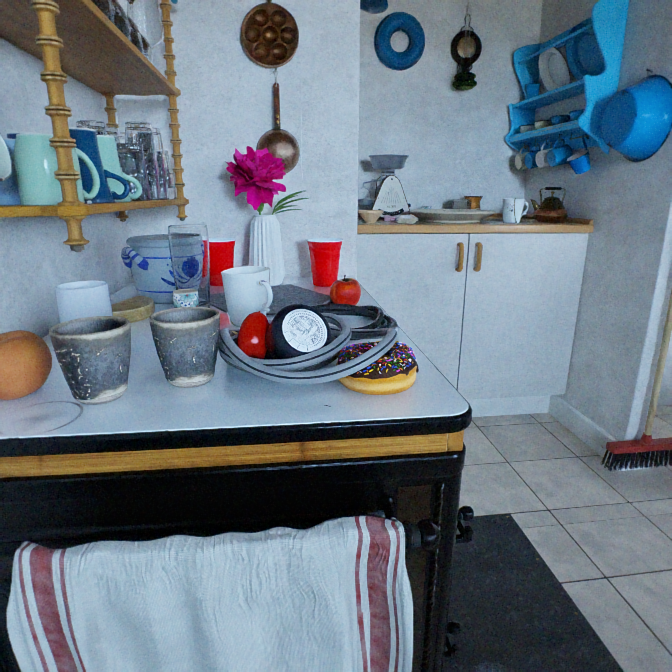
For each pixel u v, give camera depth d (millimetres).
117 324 582
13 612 419
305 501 560
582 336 2028
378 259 1875
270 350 607
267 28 1197
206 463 531
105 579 434
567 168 2089
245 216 1341
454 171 2397
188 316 634
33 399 562
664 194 1561
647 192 1635
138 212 1303
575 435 2072
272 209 1344
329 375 529
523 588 1259
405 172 2370
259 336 617
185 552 437
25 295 774
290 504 559
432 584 614
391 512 550
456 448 564
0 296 702
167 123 1249
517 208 1972
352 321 910
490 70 2279
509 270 1953
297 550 445
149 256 1010
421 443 556
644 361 1691
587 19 1880
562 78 2067
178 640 466
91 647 439
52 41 506
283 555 447
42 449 477
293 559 446
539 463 1857
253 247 1238
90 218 1054
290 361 565
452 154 2372
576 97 2001
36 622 426
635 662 1050
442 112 2308
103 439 482
